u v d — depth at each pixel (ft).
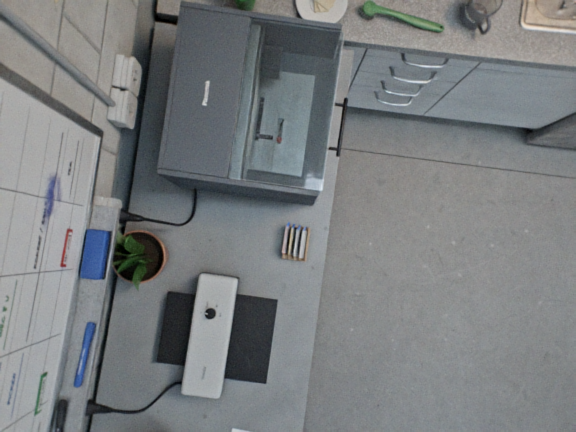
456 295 7.725
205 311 4.492
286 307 4.783
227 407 4.735
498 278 7.738
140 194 4.838
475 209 7.792
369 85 6.404
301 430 4.725
